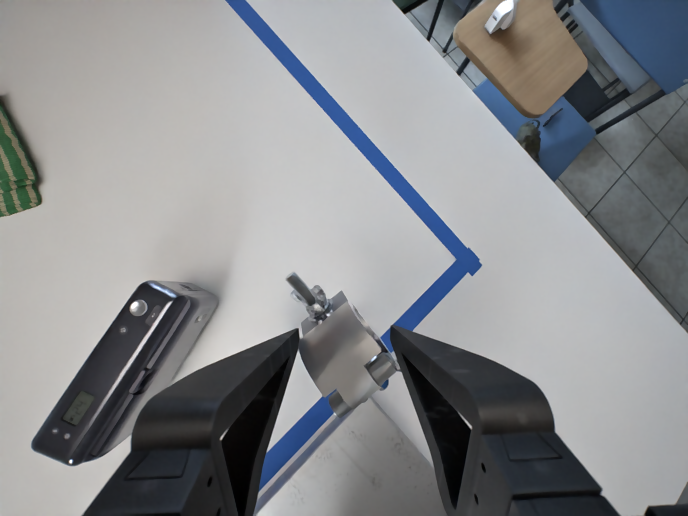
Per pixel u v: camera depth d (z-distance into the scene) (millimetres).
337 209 282
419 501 235
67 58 259
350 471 230
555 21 593
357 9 324
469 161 318
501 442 60
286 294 260
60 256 233
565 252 321
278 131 284
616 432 297
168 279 245
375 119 305
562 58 580
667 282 1413
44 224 235
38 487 208
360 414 238
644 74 965
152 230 249
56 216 237
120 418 174
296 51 301
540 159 830
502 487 54
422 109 318
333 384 114
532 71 560
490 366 79
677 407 315
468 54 547
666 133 1577
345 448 232
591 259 326
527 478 53
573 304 312
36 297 226
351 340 117
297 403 247
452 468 84
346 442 233
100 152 251
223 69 284
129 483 53
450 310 286
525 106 543
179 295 185
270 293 258
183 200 257
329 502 224
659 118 1586
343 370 115
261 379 89
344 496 226
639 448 299
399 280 281
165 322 179
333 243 275
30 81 250
